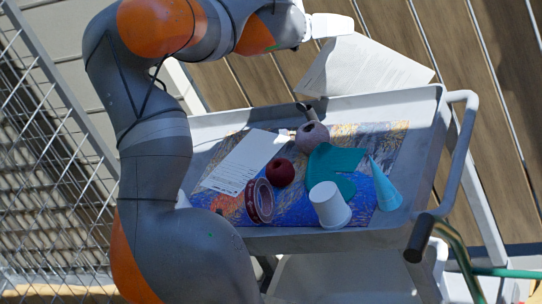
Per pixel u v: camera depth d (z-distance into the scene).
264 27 2.120
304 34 2.240
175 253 1.706
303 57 2.719
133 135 1.770
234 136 2.635
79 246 3.526
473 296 1.815
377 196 2.177
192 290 1.724
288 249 2.224
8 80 3.093
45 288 3.618
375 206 2.207
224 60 2.818
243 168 2.511
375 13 2.540
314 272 2.904
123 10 1.792
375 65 2.460
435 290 2.194
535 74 2.510
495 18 2.432
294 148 2.487
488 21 2.445
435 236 3.052
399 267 2.771
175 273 1.708
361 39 2.415
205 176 2.555
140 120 1.761
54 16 2.833
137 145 1.764
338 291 2.921
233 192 2.455
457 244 1.732
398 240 2.088
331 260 2.848
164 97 1.799
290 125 2.571
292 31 2.195
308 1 2.580
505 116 2.639
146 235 1.736
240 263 1.753
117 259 1.764
